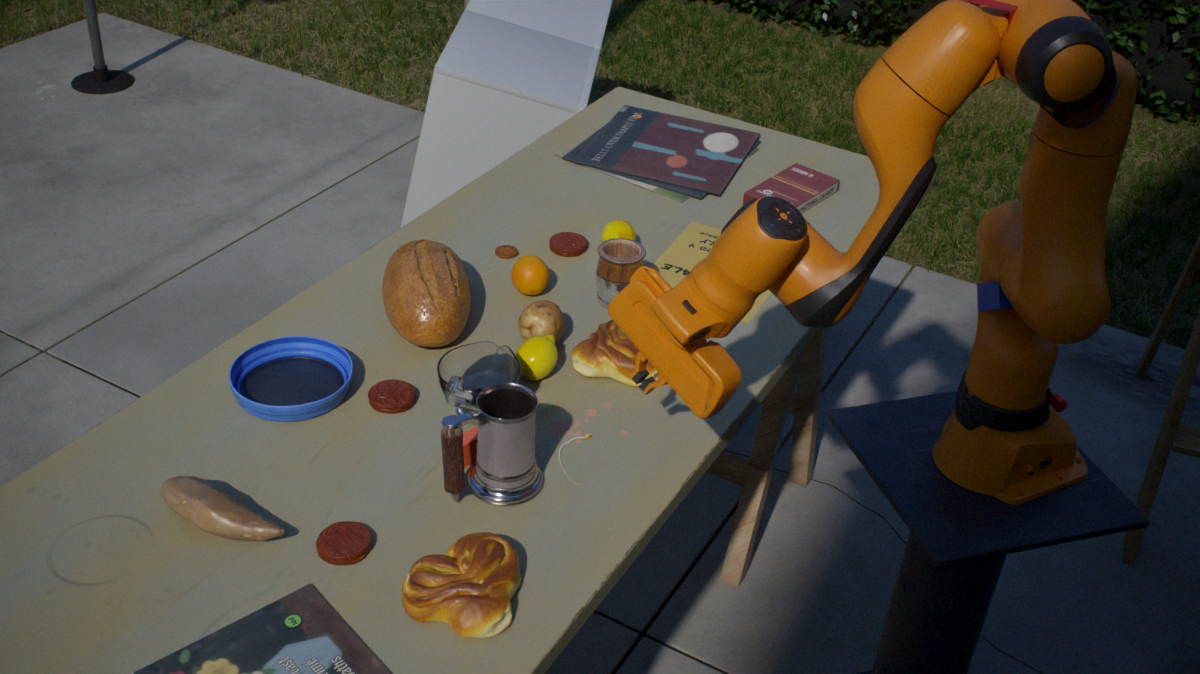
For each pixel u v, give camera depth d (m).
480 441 1.659
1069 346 3.469
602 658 2.442
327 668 1.430
